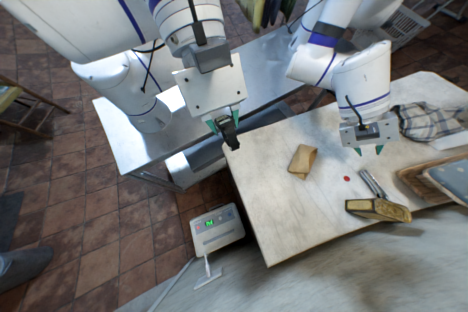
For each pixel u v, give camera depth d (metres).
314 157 0.599
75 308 1.174
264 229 0.518
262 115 1.483
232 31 2.370
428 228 0.473
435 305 0.276
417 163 0.610
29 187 1.481
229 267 0.687
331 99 1.867
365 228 0.567
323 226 0.523
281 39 0.994
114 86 0.507
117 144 0.711
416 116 0.617
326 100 1.862
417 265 0.351
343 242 0.515
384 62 0.381
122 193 1.444
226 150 0.632
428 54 2.071
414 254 0.383
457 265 0.338
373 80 0.392
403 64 2.035
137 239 1.301
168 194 1.436
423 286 0.306
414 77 0.765
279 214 0.536
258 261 0.618
